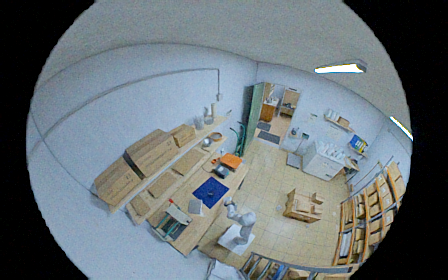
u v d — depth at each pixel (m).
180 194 1.328
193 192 1.360
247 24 0.294
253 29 0.345
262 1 0.101
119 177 0.459
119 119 0.523
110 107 0.439
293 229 1.393
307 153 2.612
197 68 0.905
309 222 1.373
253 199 2.069
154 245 0.553
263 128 4.321
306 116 2.269
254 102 2.035
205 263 0.767
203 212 1.145
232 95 1.749
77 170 0.294
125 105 0.526
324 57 0.393
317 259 0.629
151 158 0.630
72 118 0.228
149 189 0.845
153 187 0.867
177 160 1.187
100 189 0.365
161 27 0.260
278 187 2.245
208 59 0.955
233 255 1.164
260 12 0.168
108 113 0.441
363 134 1.255
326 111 1.842
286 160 2.911
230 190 1.394
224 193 1.356
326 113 1.866
